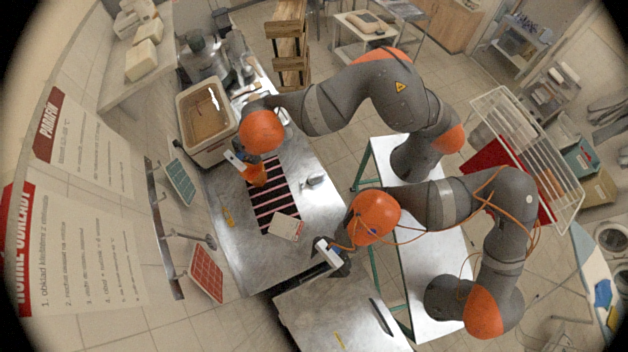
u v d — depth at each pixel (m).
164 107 0.912
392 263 1.737
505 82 2.650
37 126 0.205
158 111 0.822
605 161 1.444
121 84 0.420
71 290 0.188
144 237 0.437
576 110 1.620
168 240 0.539
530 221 0.379
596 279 0.760
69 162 0.271
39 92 0.216
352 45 2.428
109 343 0.203
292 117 0.533
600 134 1.297
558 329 1.188
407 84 0.416
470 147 2.165
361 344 0.782
